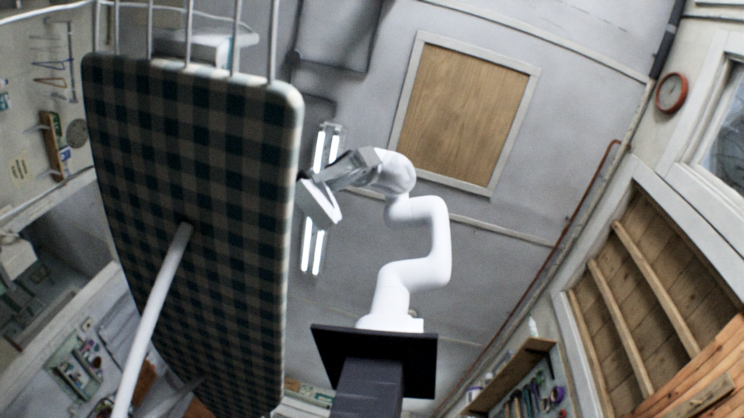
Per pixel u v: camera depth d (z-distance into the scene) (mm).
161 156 404
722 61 1001
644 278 1377
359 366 526
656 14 1347
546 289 2264
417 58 1708
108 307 2442
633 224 1583
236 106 353
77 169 1878
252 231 437
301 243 2402
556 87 1663
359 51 1747
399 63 1748
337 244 2409
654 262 1338
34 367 1524
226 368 662
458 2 1539
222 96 349
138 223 479
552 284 2202
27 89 1293
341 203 2234
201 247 473
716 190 999
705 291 973
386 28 1667
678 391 877
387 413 445
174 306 577
